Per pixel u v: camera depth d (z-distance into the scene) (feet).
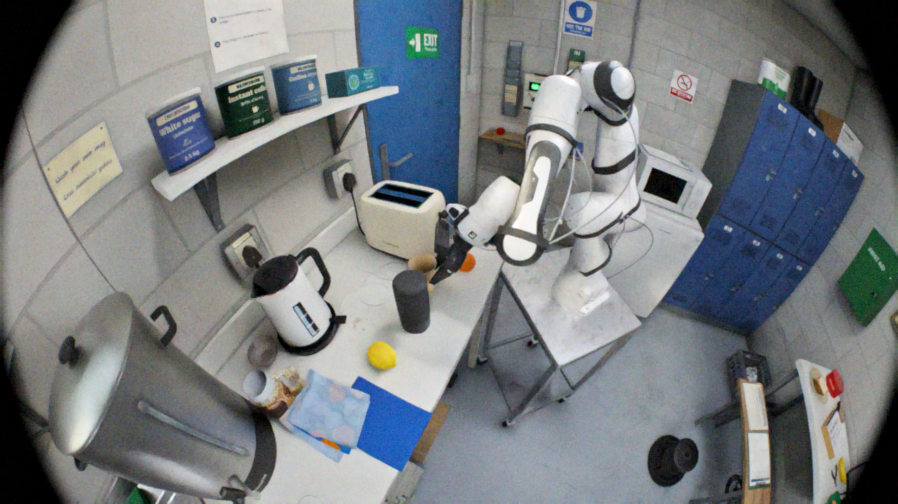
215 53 0.996
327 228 2.783
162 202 1.072
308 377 1.704
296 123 1.380
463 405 4.365
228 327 1.781
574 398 4.364
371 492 1.241
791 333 2.932
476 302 2.413
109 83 0.408
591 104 1.559
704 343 4.886
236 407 1.125
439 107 4.259
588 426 3.926
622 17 3.259
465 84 4.854
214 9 0.784
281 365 1.850
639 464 3.209
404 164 3.903
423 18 2.847
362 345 2.059
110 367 0.374
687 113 3.839
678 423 3.607
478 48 4.777
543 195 1.575
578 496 3.006
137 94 0.629
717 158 3.675
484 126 6.333
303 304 1.755
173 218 1.186
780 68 1.524
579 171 6.025
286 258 1.750
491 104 5.869
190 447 0.636
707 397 3.845
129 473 0.297
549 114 1.514
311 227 2.588
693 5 2.239
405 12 2.496
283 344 1.928
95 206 0.589
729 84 2.851
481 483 3.333
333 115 2.304
